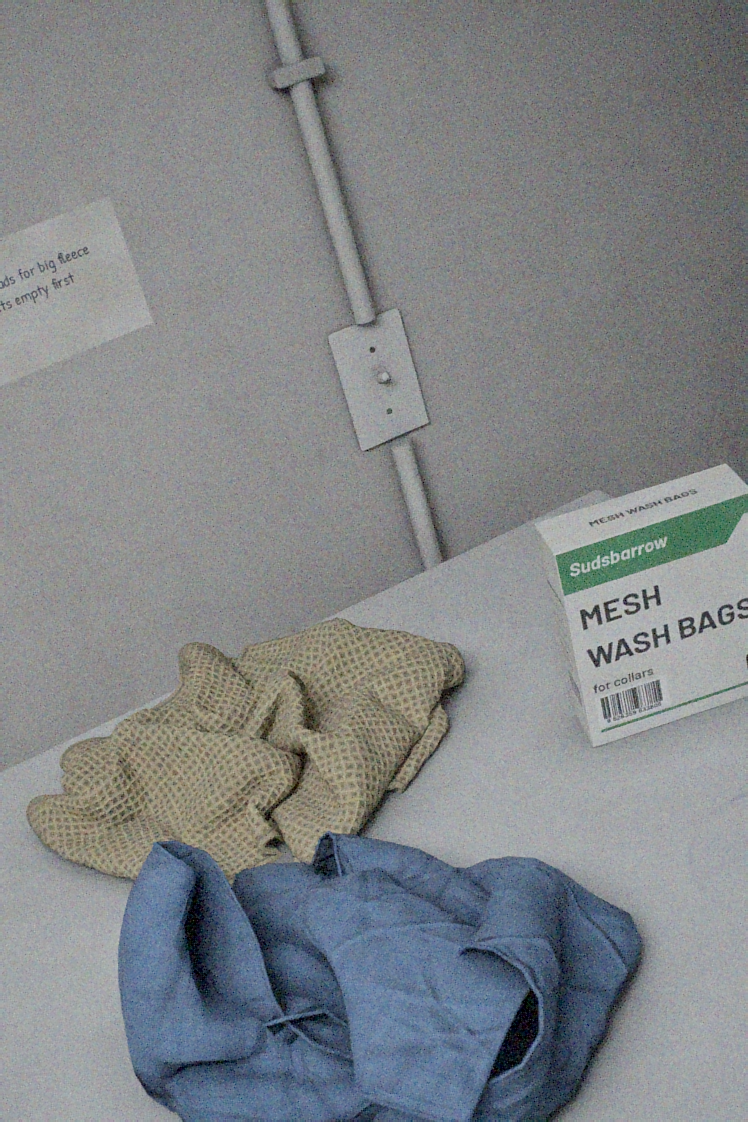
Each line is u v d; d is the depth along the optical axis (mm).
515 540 1198
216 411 1127
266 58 1035
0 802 1050
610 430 1305
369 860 809
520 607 1101
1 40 945
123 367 1079
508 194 1168
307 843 884
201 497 1150
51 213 1009
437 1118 595
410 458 1199
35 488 1084
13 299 1020
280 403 1149
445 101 1111
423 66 1091
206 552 1170
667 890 786
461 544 1279
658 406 1320
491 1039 617
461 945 679
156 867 775
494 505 1279
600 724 912
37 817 976
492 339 1214
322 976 736
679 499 862
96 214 1023
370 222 1123
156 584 1161
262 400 1141
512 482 1278
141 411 1099
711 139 1235
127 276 1051
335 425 1179
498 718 979
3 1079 784
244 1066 714
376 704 962
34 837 998
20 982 859
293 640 1108
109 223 1030
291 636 1114
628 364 1286
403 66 1084
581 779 896
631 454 1326
